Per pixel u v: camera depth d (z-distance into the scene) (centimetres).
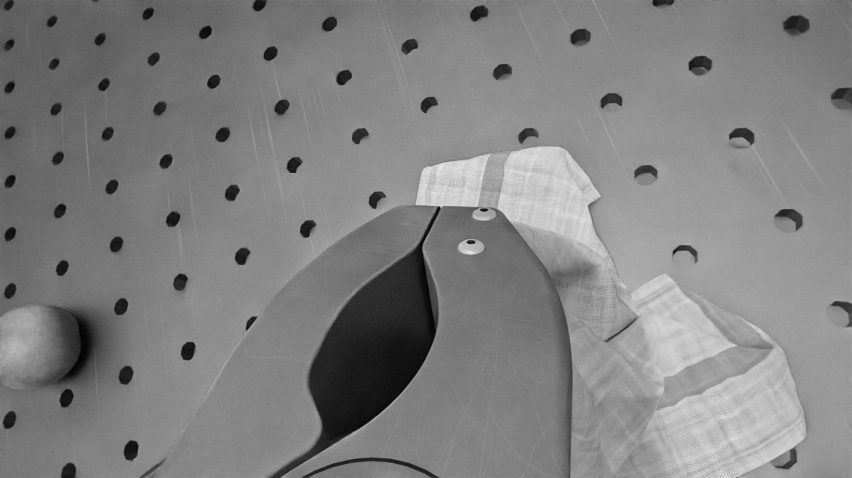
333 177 38.3
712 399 26.8
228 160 41.6
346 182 37.8
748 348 25.9
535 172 32.1
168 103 45.2
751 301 28.3
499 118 35.5
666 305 29.1
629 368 27.4
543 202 31.8
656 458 27.4
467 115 36.3
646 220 31.0
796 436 25.8
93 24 51.0
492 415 8.9
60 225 45.2
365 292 12.0
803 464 25.8
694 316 28.4
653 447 27.5
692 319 28.5
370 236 13.9
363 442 8.8
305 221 38.0
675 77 32.7
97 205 44.5
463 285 11.6
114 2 50.9
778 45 31.4
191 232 40.8
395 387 14.3
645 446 27.5
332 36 41.8
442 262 12.5
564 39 35.7
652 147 32.0
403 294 13.4
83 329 41.4
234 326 37.4
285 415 9.4
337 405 11.4
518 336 10.2
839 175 28.6
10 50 53.7
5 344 36.6
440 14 39.2
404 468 8.4
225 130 43.1
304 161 39.4
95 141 46.6
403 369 14.4
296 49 42.5
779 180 29.4
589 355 28.0
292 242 37.9
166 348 38.7
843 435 25.7
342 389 11.7
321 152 39.2
